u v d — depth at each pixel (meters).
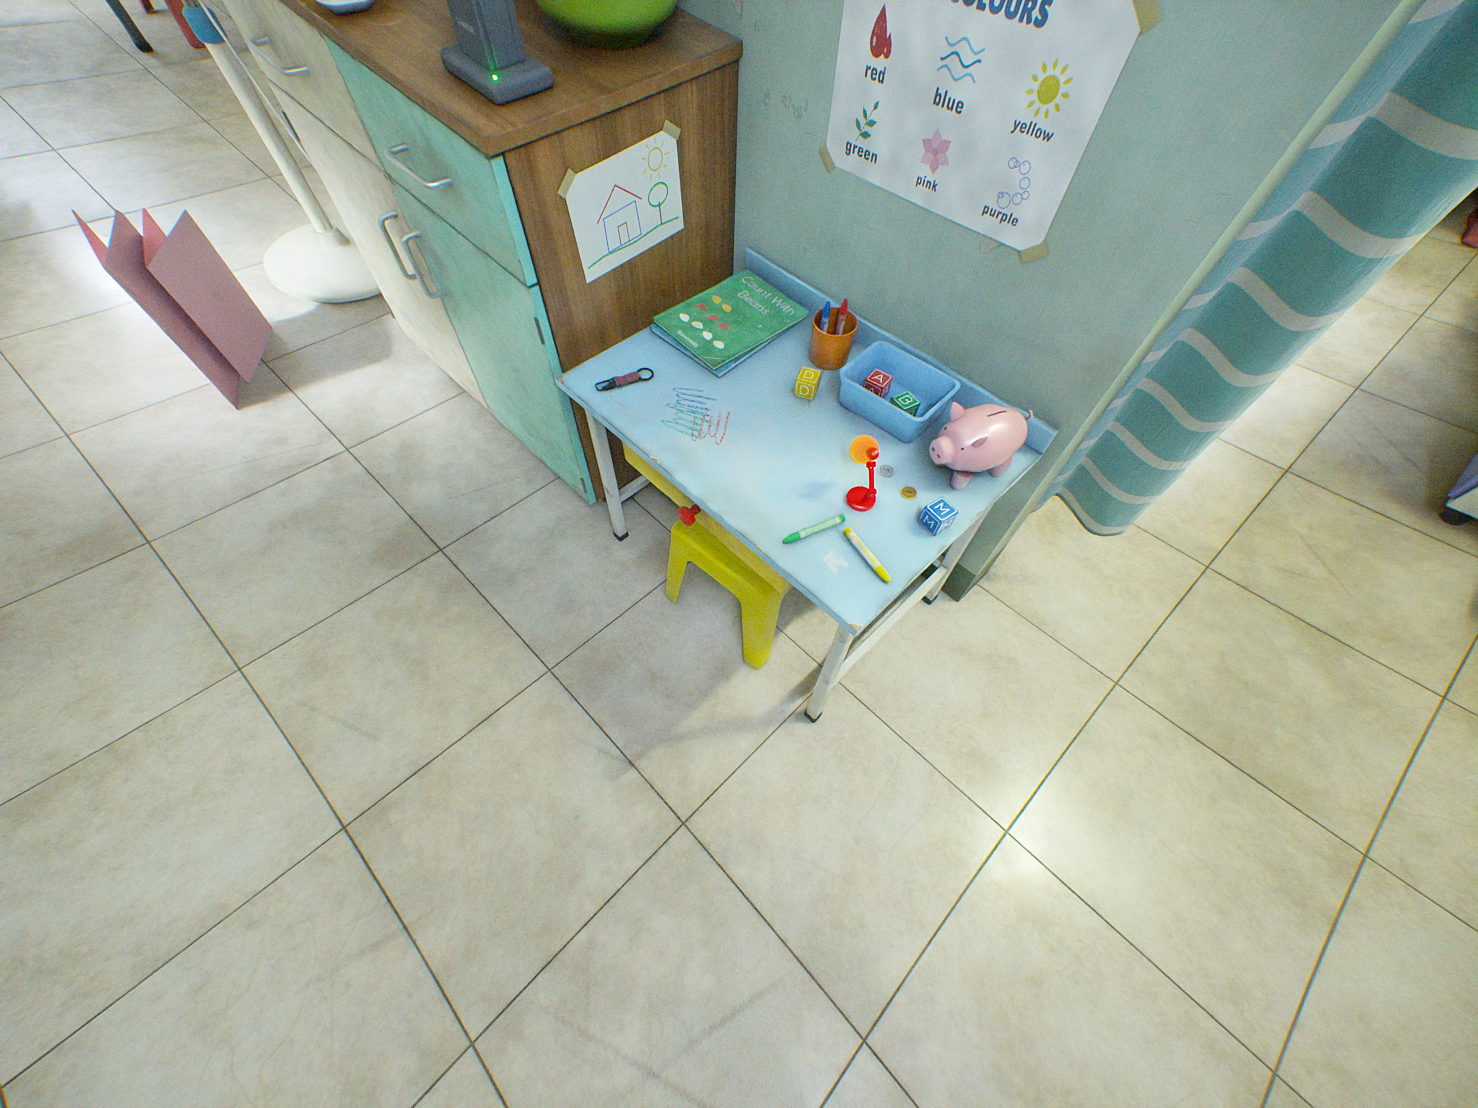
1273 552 1.450
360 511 1.438
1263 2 0.594
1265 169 0.644
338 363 1.694
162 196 2.038
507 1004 0.961
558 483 1.502
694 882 1.049
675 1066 0.928
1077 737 1.204
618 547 1.407
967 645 1.300
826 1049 0.943
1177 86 0.654
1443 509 1.525
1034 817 1.123
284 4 0.984
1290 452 1.615
